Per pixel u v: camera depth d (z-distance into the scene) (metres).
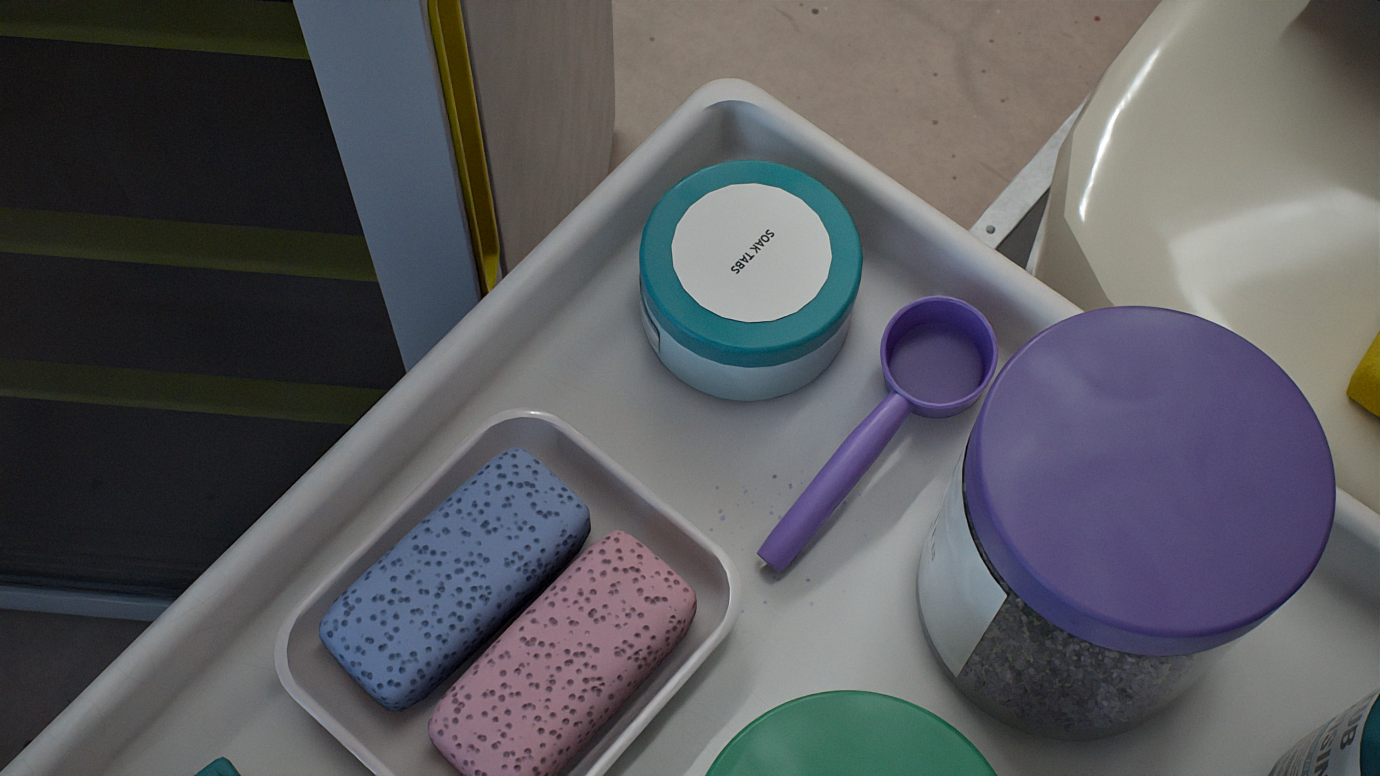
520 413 0.535
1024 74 1.378
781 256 0.537
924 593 0.509
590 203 0.556
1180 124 0.756
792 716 0.437
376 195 0.606
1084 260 0.736
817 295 0.531
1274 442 0.430
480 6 0.615
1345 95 0.765
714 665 0.520
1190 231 0.732
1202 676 0.521
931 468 0.550
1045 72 1.379
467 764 0.480
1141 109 0.760
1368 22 0.784
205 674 0.513
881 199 0.561
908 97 1.365
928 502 0.545
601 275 0.576
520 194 0.777
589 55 1.066
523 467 0.517
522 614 0.500
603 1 1.136
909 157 1.340
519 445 0.542
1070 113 1.362
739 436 0.553
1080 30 1.398
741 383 0.544
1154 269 0.724
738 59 1.378
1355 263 0.727
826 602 0.529
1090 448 0.428
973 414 0.559
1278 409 0.434
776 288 0.532
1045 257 0.774
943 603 0.488
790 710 0.438
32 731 1.127
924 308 0.549
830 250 0.538
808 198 0.547
